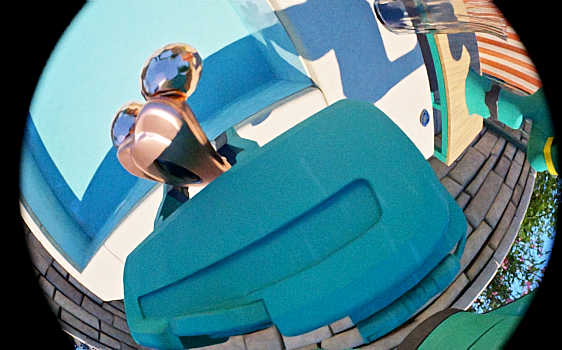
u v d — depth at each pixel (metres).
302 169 0.065
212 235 0.065
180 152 0.081
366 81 0.230
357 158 0.059
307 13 0.160
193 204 0.077
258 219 0.061
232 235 0.062
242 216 0.064
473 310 0.841
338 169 0.059
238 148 0.099
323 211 0.057
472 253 0.411
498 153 0.553
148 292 0.063
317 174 0.061
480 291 0.266
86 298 0.394
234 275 0.057
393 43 0.197
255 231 0.060
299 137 0.072
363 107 0.068
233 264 0.059
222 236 0.063
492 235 0.396
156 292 0.064
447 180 0.736
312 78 0.241
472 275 0.350
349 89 0.233
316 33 0.180
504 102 0.161
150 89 0.058
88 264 0.274
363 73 0.222
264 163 0.072
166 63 0.054
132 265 0.078
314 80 0.239
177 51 0.055
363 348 0.407
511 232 0.277
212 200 0.074
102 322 0.401
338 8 0.158
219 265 0.061
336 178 0.058
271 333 0.599
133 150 0.069
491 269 0.280
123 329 0.561
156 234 0.080
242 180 0.072
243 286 0.054
